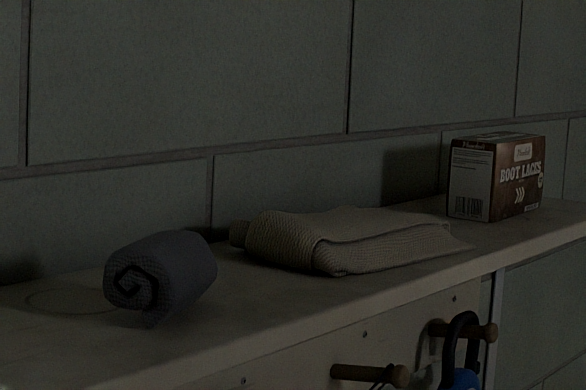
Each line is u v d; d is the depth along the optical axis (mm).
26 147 802
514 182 1199
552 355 1793
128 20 869
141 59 888
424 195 1331
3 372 599
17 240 803
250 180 1035
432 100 1313
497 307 1549
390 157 1249
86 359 634
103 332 691
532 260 1661
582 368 1939
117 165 886
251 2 998
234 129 1003
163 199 935
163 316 698
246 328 719
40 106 805
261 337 715
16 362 619
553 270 1738
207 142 973
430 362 1357
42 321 706
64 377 599
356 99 1170
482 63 1415
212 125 976
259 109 1030
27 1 783
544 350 1757
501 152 1157
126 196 896
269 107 1043
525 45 1526
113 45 859
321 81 1110
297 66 1072
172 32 915
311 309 776
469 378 1319
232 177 1011
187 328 712
